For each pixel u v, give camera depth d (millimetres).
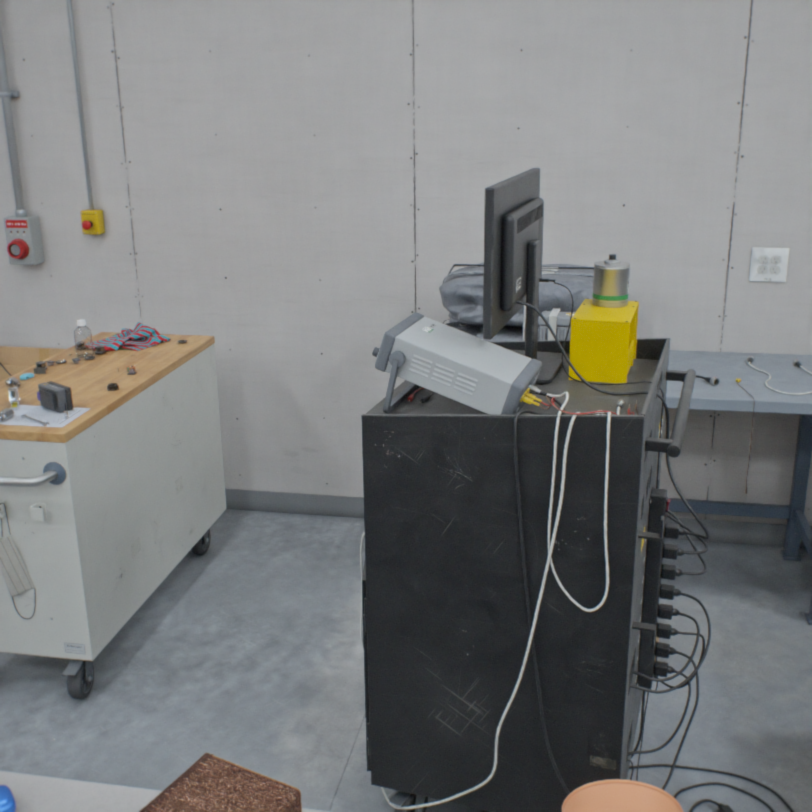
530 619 2177
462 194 3877
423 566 2241
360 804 2639
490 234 2137
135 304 4282
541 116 3732
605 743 2226
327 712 3029
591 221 3817
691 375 2494
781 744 2857
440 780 2406
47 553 2946
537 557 2141
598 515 2067
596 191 3779
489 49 3693
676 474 4065
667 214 3757
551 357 2635
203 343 3792
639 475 2012
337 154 3920
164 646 3399
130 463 3230
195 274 4188
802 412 3236
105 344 3762
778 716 2984
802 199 3652
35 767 2799
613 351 2377
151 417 3371
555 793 2309
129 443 3216
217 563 3990
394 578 2275
